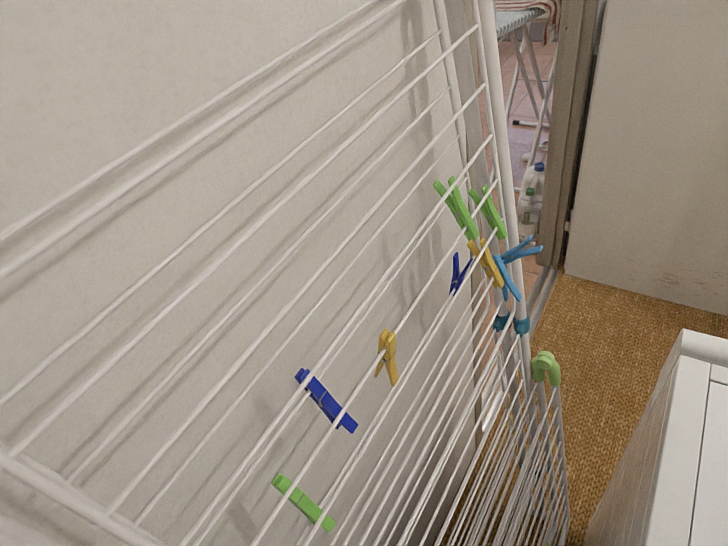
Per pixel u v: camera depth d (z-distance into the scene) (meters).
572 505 1.263
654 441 0.591
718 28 1.102
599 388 1.494
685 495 0.484
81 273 0.258
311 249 0.437
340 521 0.667
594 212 1.609
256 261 0.377
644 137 1.355
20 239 0.228
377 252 0.550
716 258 1.485
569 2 1.242
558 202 1.693
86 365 0.275
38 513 0.273
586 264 1.777
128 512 0.330
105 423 0.296
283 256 0.336
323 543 0.636
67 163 0.237
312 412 0.517
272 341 0.423
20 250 0.229
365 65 0.433
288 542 0.549
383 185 0.521
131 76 0.253
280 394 0.455
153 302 0.303
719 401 0.551
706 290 1.580
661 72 1.223
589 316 1.702
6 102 0.209
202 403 0.249
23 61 0.211
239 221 0.350
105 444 0.248
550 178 1.632
